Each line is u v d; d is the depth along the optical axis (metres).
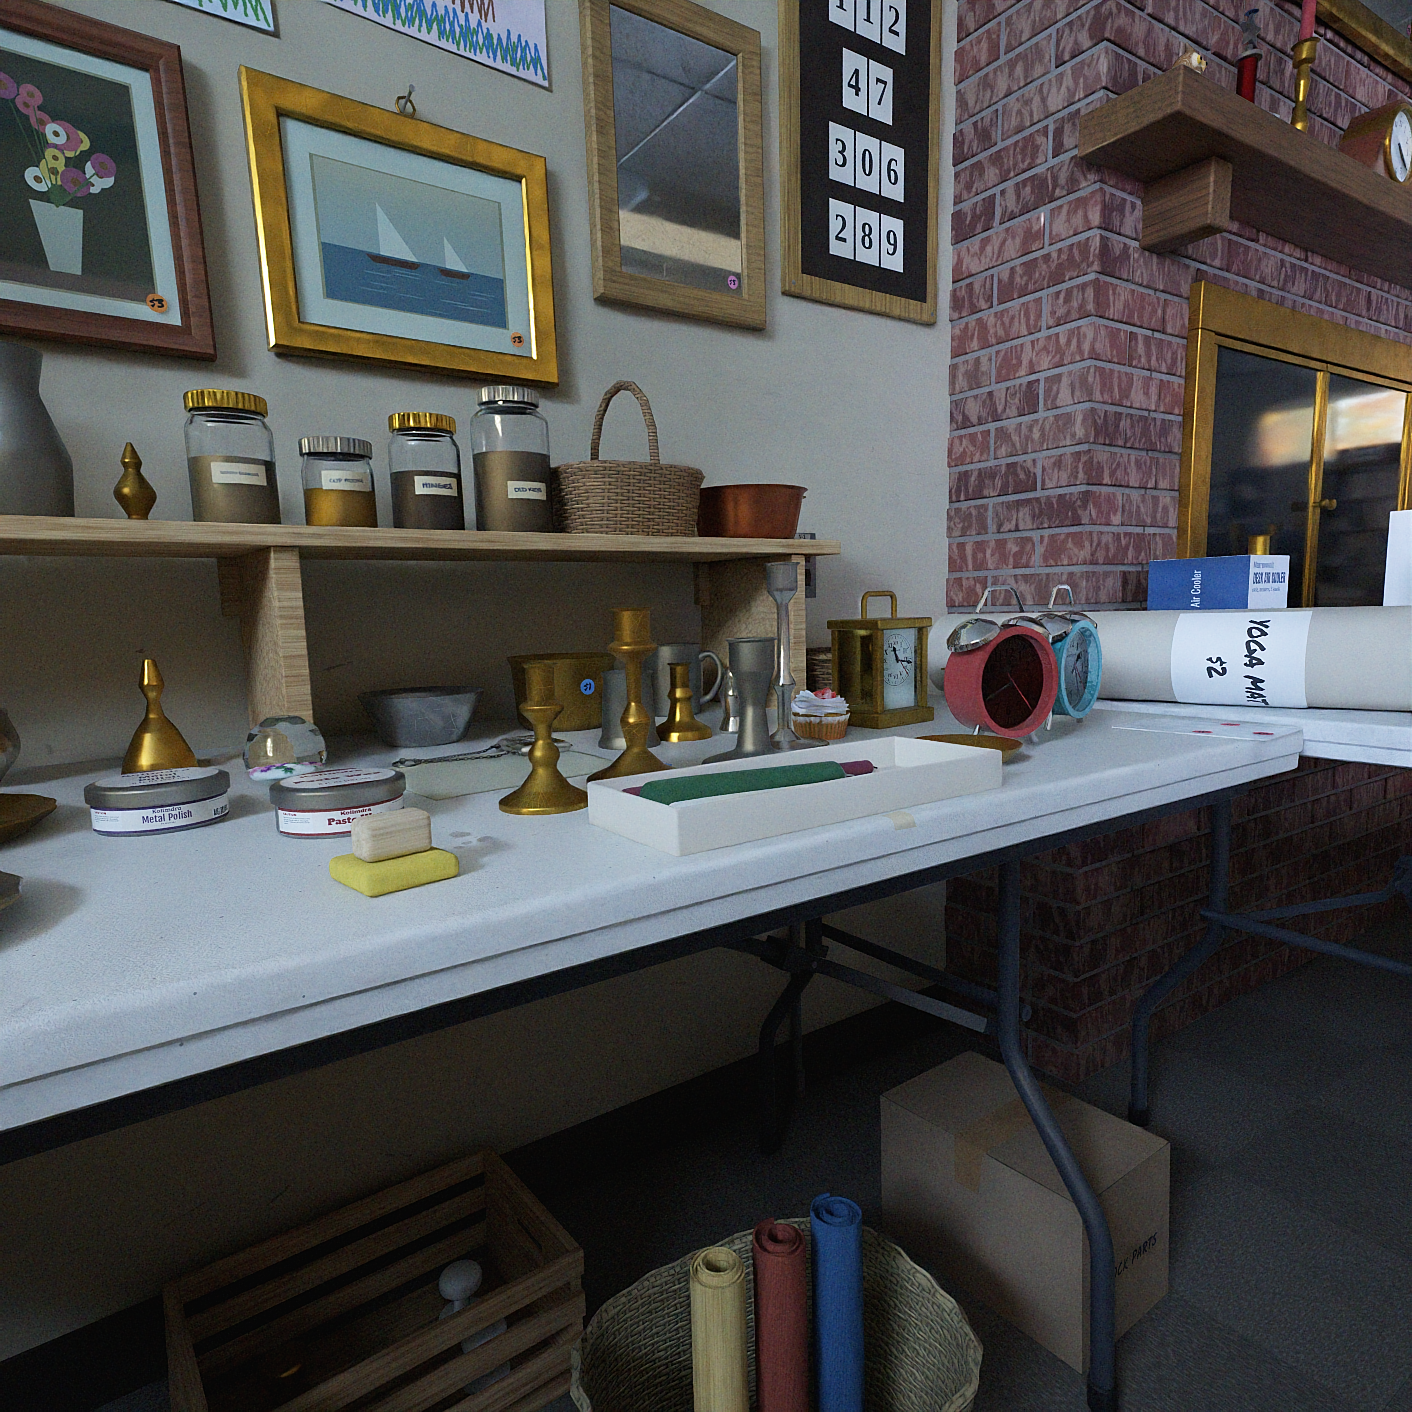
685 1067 1.521
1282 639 1.098
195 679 1.059
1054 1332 1.093
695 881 0.533
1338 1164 1.445
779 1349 0.832
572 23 1.255
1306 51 1.630
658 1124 1.494
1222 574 1.419
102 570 1.001
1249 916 1.400
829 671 1.293
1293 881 2.119
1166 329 1.622
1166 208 1.517
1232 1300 1.177
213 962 0.405
